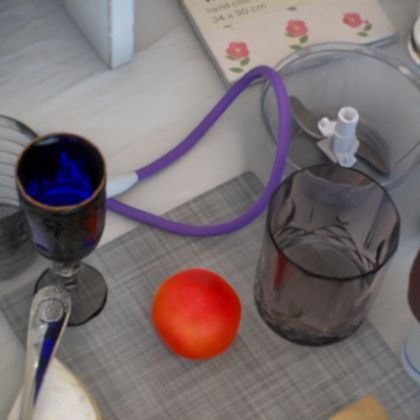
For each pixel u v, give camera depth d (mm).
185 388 685
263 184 773
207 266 733
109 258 731
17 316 704
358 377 697
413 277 572
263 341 706
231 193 765
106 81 812
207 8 840
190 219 751
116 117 795
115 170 771
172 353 698
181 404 679
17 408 645
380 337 713
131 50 811
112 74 816
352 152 779
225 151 786
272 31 832
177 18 850
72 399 652
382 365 702
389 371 700
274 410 681
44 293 689
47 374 659
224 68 809
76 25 840
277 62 816
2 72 811
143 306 714
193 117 800
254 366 697
